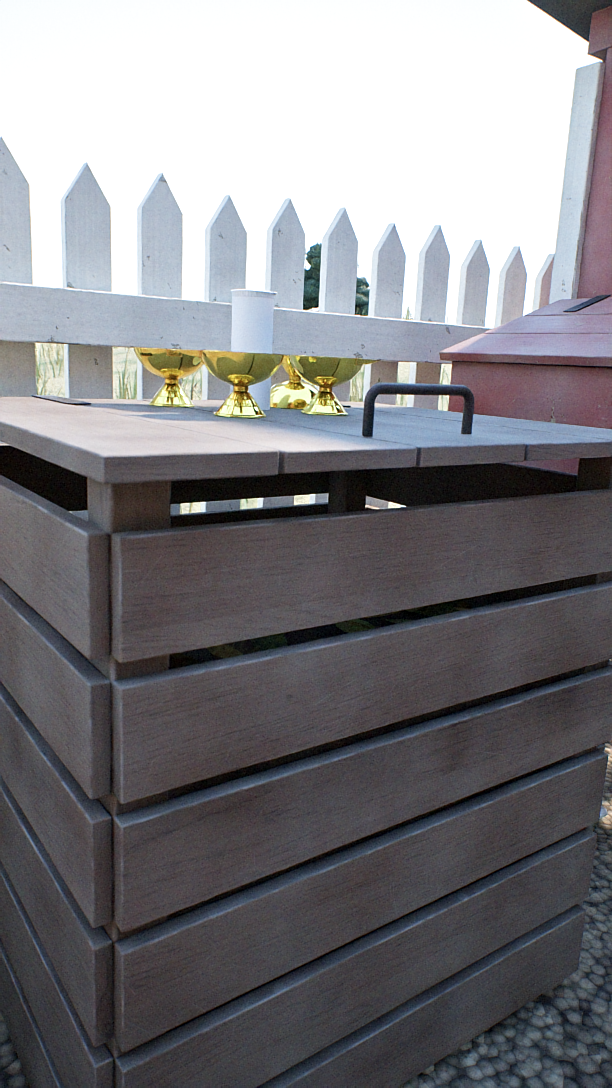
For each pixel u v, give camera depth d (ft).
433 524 2.209
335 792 2.210
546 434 2.593
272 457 1.757
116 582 1.708
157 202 3.592
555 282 4.604
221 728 1.933
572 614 2.692
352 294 4.321
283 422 2.542
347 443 1.999
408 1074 2.704
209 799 1.960
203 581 1.813
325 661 2.084
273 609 1.947
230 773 2.054
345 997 2.424
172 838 1.918
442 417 3.166
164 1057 2.052
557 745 2.809
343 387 4.420
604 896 3.878
